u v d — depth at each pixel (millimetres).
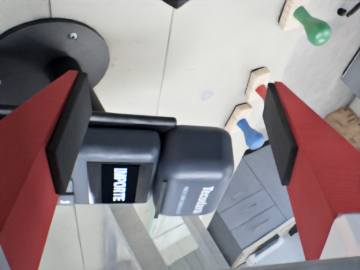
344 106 4396
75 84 93
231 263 3005
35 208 68
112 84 381
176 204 285
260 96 543
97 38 319
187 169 258
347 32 2865
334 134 93
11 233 57
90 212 558
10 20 264
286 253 3371
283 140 95
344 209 71
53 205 79
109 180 264
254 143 571
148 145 256
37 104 82
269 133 110
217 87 509
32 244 66
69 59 312
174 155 260
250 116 650
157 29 362
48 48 296
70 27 294
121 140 252
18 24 270
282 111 101
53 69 302
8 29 268
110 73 368
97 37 318
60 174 78
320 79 3260
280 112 100
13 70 289
